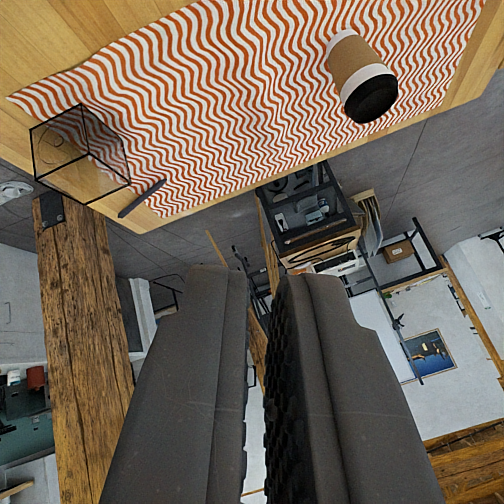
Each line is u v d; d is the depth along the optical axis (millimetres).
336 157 2649
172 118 462
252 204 2945
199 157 558
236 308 52
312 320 51
